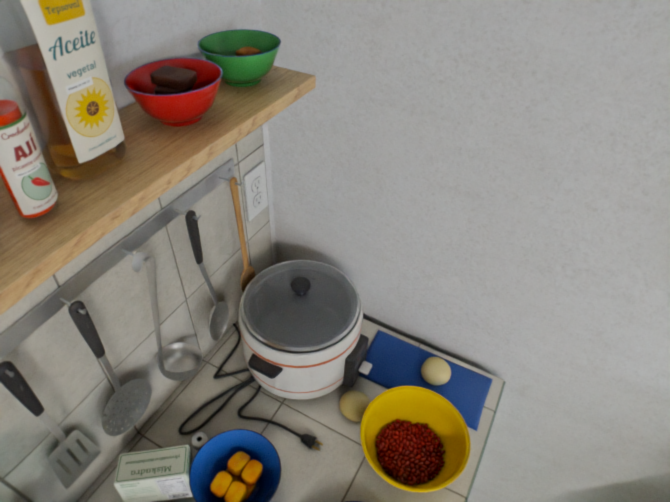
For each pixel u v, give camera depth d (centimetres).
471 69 68.9
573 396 98.0
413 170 84.4
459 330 103.2
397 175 86.7
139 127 57.1
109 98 46.1
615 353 85.9
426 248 93.8
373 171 88.9
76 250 42.1
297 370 86.2
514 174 75.4
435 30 68.0
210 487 80.7
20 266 38.6
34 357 60.7
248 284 95.1
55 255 40.2
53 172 49.4
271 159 100.3
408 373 101.2
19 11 42.5
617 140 64.2
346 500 81.5
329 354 85.3
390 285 105.5
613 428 97.6
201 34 69.7
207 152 54.3
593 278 79.2
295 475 84.5
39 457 67.1
